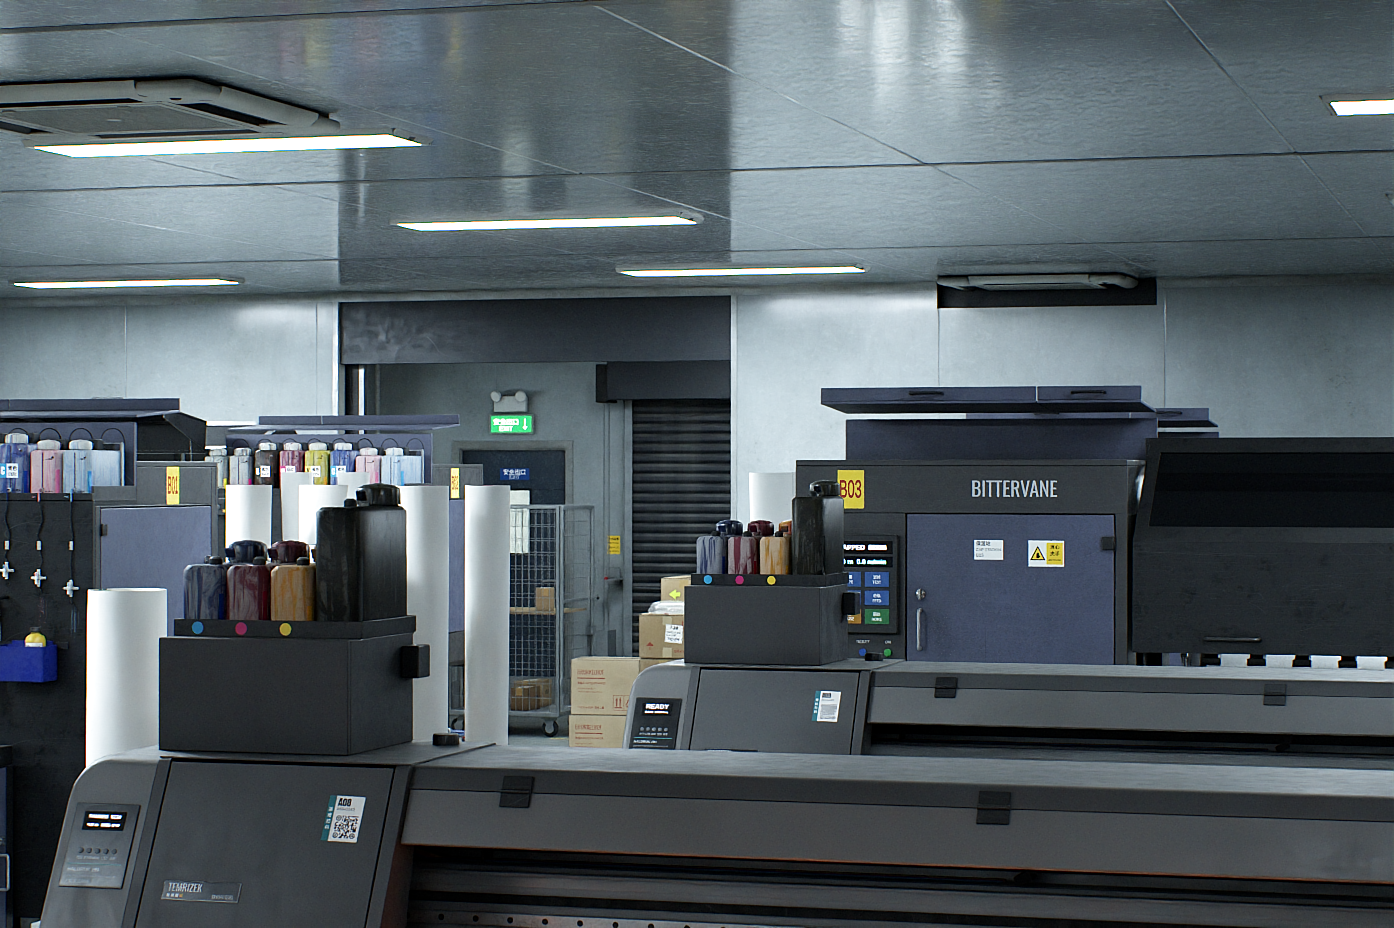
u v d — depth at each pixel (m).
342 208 11.323
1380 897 4.578
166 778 4.748
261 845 4.647
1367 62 7.281
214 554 11.329
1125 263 14.249
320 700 4.782
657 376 22.098
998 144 9.102
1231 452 9.304
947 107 8.183
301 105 8.151
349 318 16.639
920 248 13.311
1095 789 4.347
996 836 4.351
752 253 13.622
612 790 4.547
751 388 15.935
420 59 7.243
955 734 7.221
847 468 9.309
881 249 13.372
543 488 22.794
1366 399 15.007
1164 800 4.311
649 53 7.136
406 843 4.597
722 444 22.283
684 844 4.474
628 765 4.662
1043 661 9.130
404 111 8.284
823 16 6.556
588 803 4.547
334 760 4.698
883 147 9.189
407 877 4.635
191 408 16.886
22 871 10.476
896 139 8.968
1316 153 9.336
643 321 16.142
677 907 4.731
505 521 6.499
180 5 6.409
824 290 15.815
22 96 7.675
